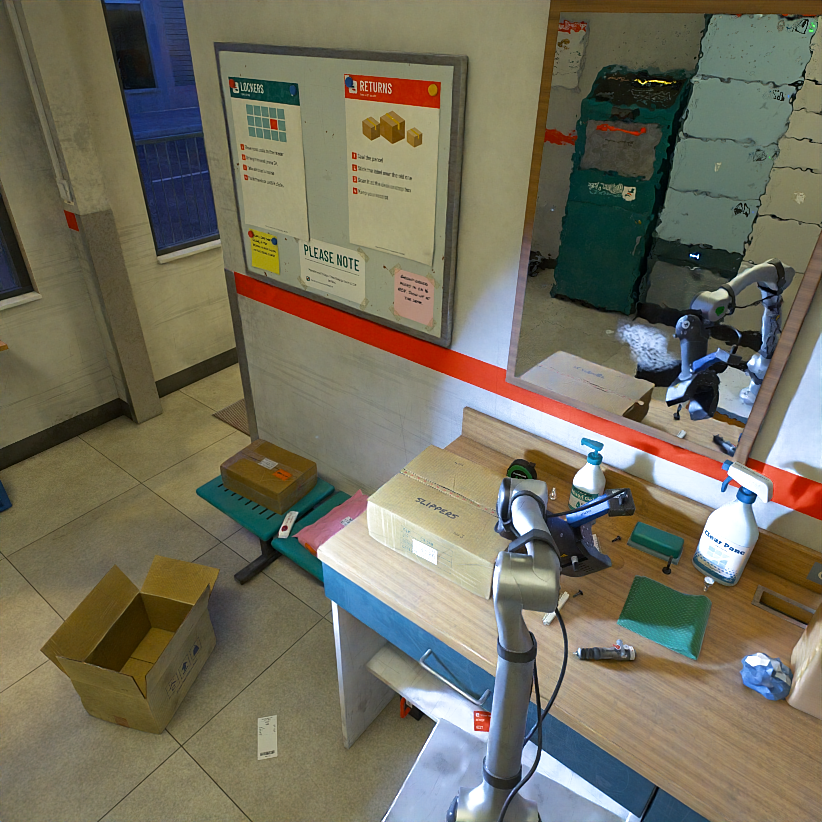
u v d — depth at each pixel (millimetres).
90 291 2895
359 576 1267
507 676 744
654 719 1017
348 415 2028
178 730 1855
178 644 1837
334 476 2243
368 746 1823
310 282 1812
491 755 775
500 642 748
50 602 2250
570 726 1031
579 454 1485
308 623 2188
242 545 2505
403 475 1378
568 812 914
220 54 1645
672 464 1351
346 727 1748
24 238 2620
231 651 2088
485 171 1332
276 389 2238
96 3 2522
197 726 1866
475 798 797
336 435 2122
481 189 1357
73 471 2892
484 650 1123
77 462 2950
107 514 2648
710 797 916
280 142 1642
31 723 1867
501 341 1501
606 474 1450
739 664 1106
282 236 1805
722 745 982
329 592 1400
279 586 2328
